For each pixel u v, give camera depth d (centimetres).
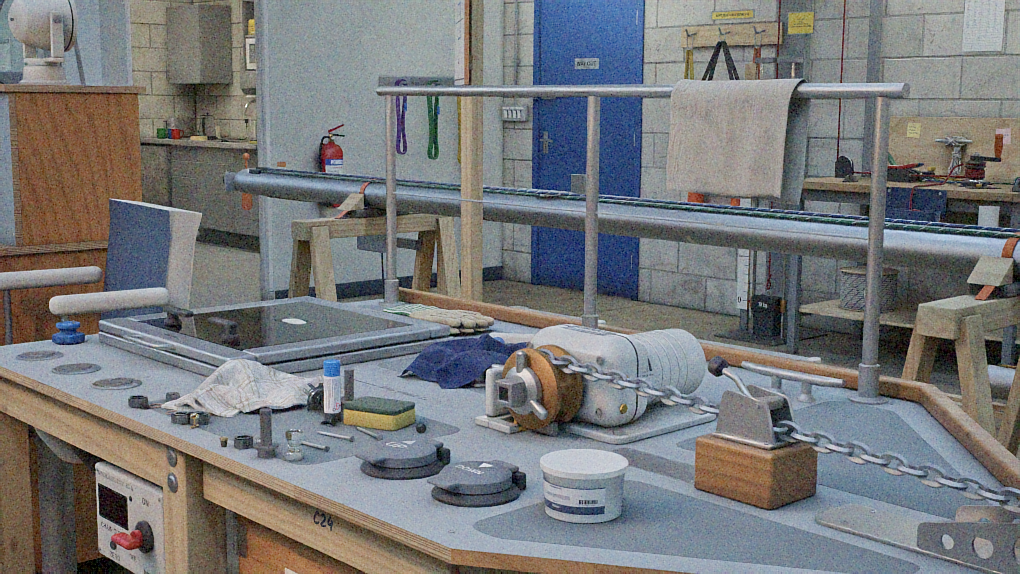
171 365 234.5
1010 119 629.4
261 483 168.7
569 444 182.7
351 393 201.0
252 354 222.5
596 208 252.9
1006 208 566.3
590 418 187.3
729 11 751.9
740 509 154.3
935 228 313.8
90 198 326.4
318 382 208.6
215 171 1091.9
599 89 247.6
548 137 874.1
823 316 724.3
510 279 916.3
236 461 173.0
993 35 635.3
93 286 329.6
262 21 766.5
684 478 166.4
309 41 788.9
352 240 828.4
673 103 232.1
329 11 796.3
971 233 307.1
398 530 147.0
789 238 342.0
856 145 698.3
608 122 831.8
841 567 135.3
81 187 324.4
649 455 177.0
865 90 204.9
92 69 708.2
